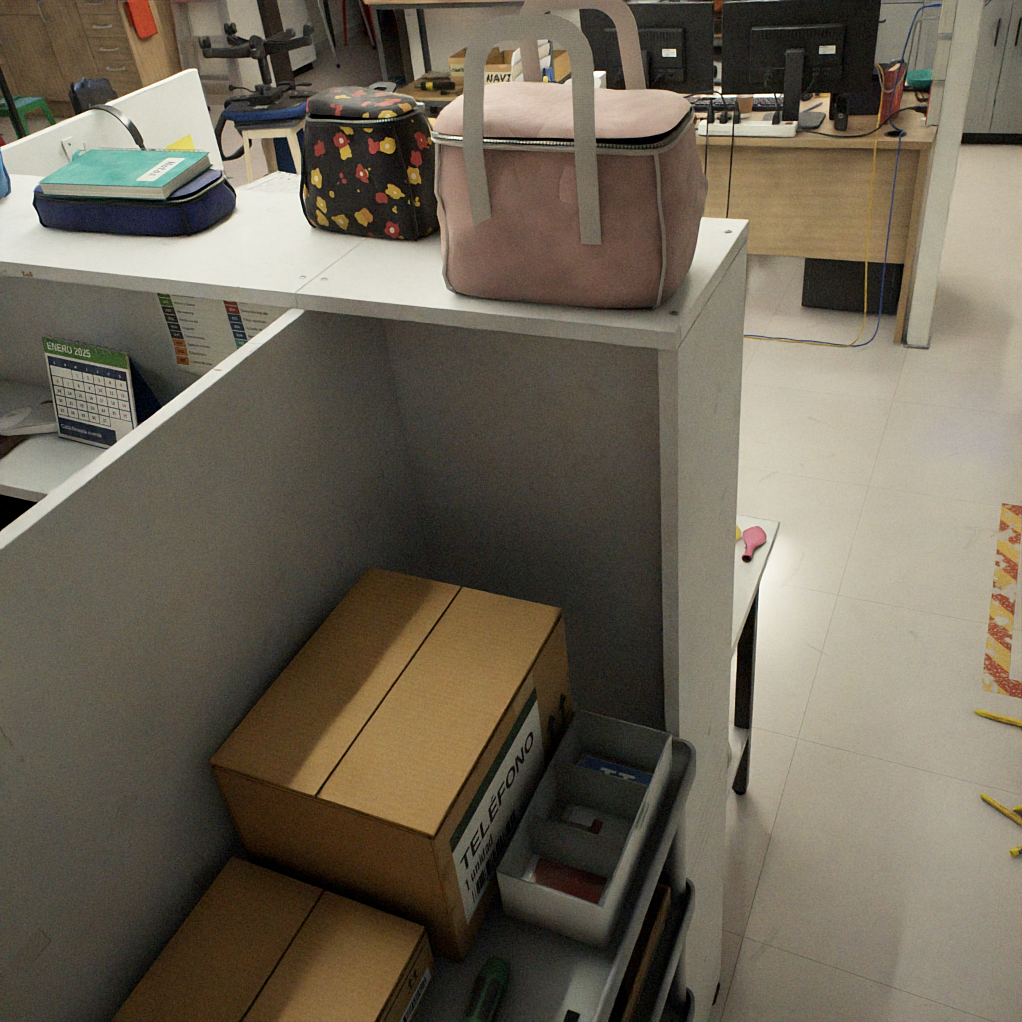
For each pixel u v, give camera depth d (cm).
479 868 98.4
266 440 101.2
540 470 120.7
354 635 108.1
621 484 116.9
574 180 85.8
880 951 192.7
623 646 132.4
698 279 95.7
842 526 294.5
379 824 89.6
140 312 133.2
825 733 234.9
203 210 118.6
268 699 101.7
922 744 229.9
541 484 121.9
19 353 148.7
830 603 269.3
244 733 98.4
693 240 93.5
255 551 102.6
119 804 90.8
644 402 109.1
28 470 131.6
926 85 369.7
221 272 109.0
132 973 96.5
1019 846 205.9
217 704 101.2
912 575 274.9
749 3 340.2
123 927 94.2
